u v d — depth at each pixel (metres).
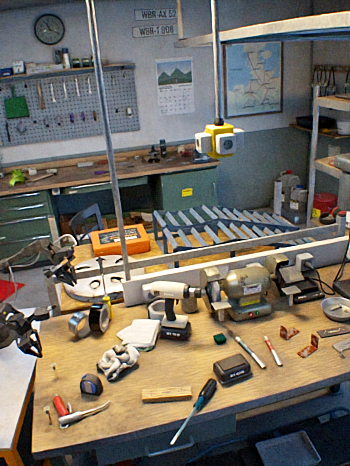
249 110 4.683
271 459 1.873
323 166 2.241
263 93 4.645
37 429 1.213
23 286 3.837
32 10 3.765
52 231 2.341
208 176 4.175
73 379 1.409
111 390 1.348
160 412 1.247
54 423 1.233
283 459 1.865
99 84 1.423
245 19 4.283
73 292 1.883
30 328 1.301
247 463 1.870
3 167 4.274
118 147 4.488
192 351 1.494
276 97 4.701
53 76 4.053
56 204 4.566
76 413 1.236
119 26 4.020
